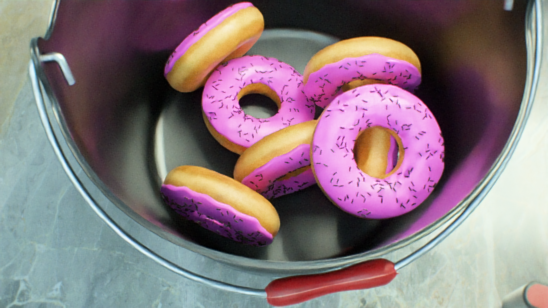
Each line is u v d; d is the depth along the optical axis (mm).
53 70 487
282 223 679
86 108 537
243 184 614
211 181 579
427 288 667
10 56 734
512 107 503
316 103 669
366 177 567
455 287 667
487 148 514
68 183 692
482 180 462
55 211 682
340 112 564
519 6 510
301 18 729
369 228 679
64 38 517
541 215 692
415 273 671
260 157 595
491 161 485
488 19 554
